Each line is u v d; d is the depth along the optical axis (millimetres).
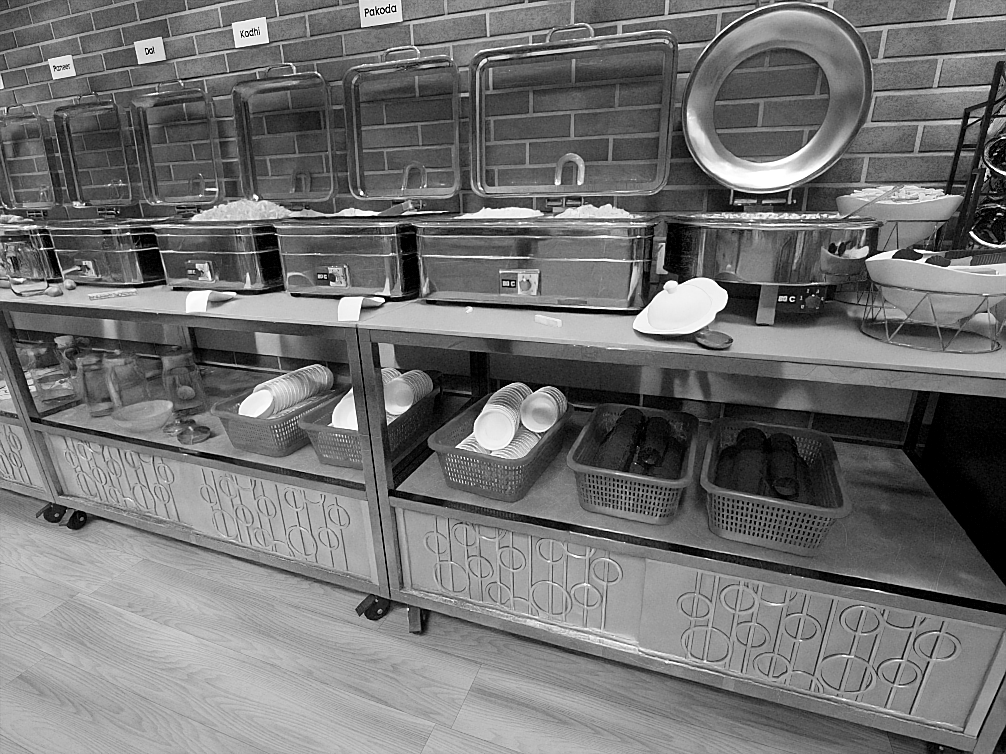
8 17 2045
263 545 1475
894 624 923
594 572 1130
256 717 1145
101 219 2044
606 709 1152
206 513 1526
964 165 1197
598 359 940
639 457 1383
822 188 1311
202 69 1815
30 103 2162
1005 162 1085
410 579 1331
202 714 1152
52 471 1760
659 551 1028
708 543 1040
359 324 1095
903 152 1232
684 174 1409
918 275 817
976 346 860
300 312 1218
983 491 1095
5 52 2117
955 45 1133
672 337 946
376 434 1180
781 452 1265
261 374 2111
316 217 1351
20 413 1689
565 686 1209
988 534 1061
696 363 882
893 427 1436
